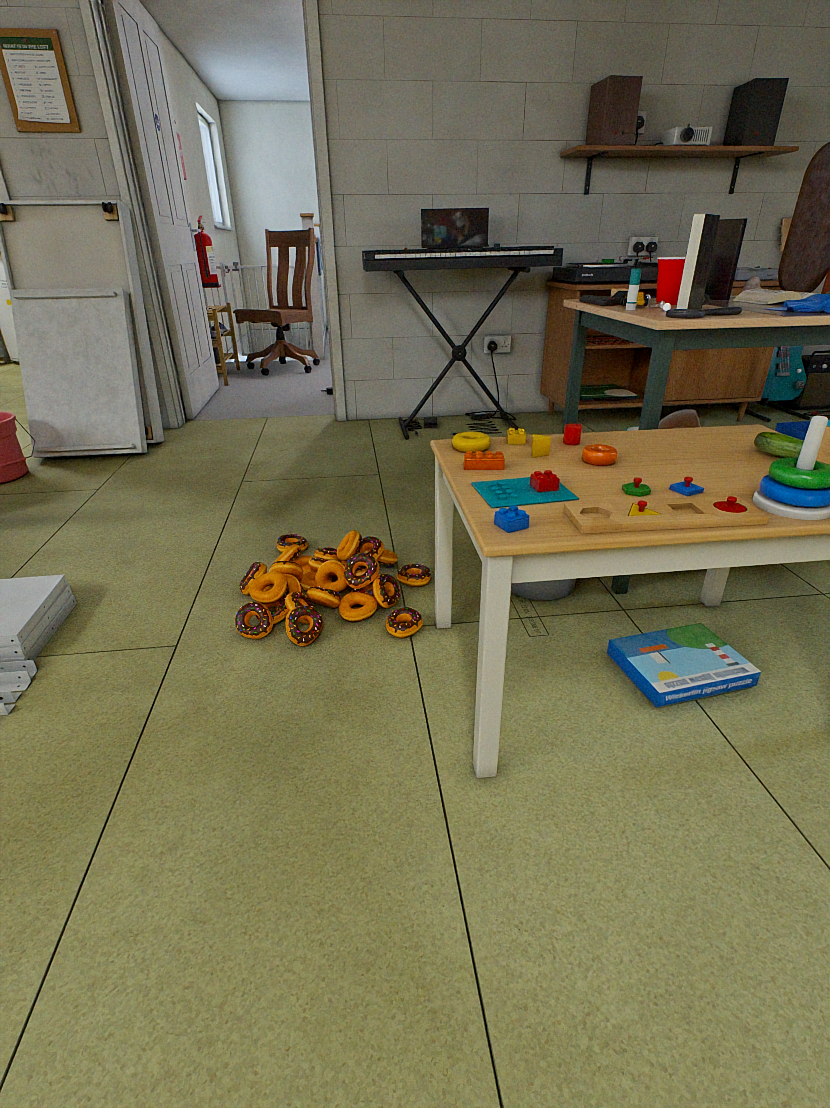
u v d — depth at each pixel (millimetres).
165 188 3218
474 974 812
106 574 1829
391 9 2592
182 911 894
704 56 2810
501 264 2749
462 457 1231
